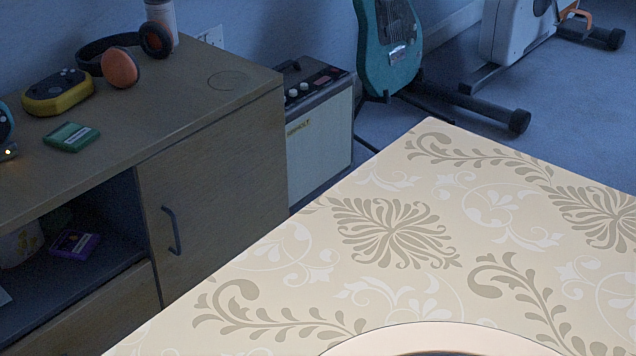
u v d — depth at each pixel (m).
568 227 0.645
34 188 1.207
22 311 1.305
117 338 1.452
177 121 1.377
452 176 0.712
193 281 1.568
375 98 2.202
